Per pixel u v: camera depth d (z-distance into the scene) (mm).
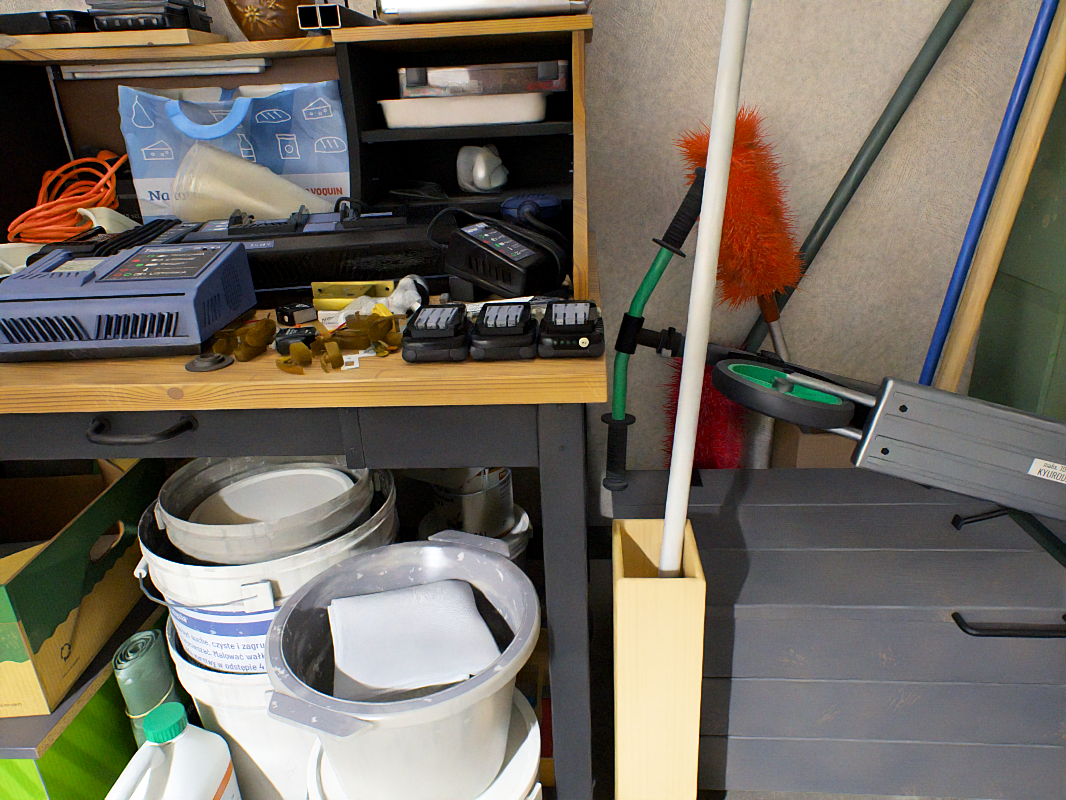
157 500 1048
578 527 776
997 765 1046
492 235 902
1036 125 1139
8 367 758
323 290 911
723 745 1065
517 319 694
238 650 942
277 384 685
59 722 919
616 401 1208
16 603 875
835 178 1354
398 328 805
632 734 869
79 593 992
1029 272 1282
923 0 1242
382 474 1129
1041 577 990
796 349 1480
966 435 978
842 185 1327
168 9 1172
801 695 1023
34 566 908
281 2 1209
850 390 1007
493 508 1397
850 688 1013
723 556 1062
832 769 1069
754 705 1035
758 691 1025
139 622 1087
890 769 1062
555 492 761
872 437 995
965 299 1294
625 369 1193
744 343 1450
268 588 888
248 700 964
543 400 675
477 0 1046
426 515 1526
